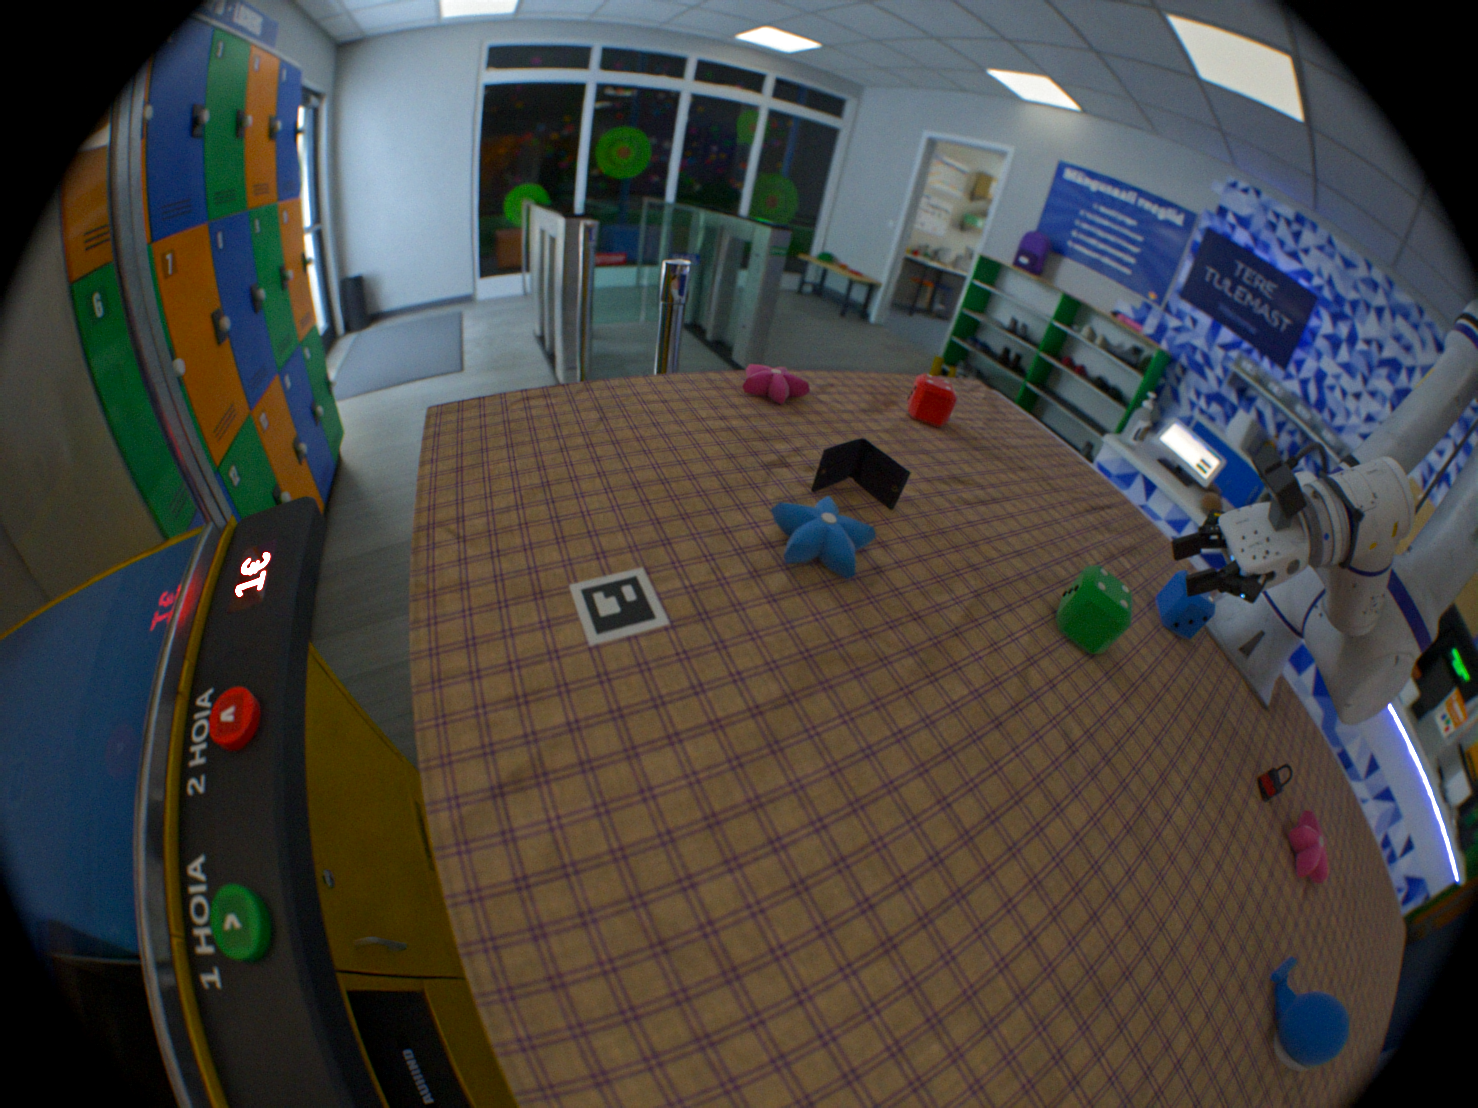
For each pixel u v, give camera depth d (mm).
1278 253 1191
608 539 502
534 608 424
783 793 349
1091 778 389
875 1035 228
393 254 2746
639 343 2991
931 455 770
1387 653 242
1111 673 494
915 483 693
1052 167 2270
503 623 407
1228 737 448
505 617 411
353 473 1683
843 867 314
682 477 598
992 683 454
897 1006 244
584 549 486
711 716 384
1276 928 246
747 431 707
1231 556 380
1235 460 1817
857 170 3839
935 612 510
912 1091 198
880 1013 240
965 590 545
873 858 321
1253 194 1127
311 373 1277
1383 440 237
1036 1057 208
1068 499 787
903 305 5715
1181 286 1909
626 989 234
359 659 1145
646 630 431
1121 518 799
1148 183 1733
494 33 1708
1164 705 471
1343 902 238
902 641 473
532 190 3026
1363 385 1003
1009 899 303
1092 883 312
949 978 258
